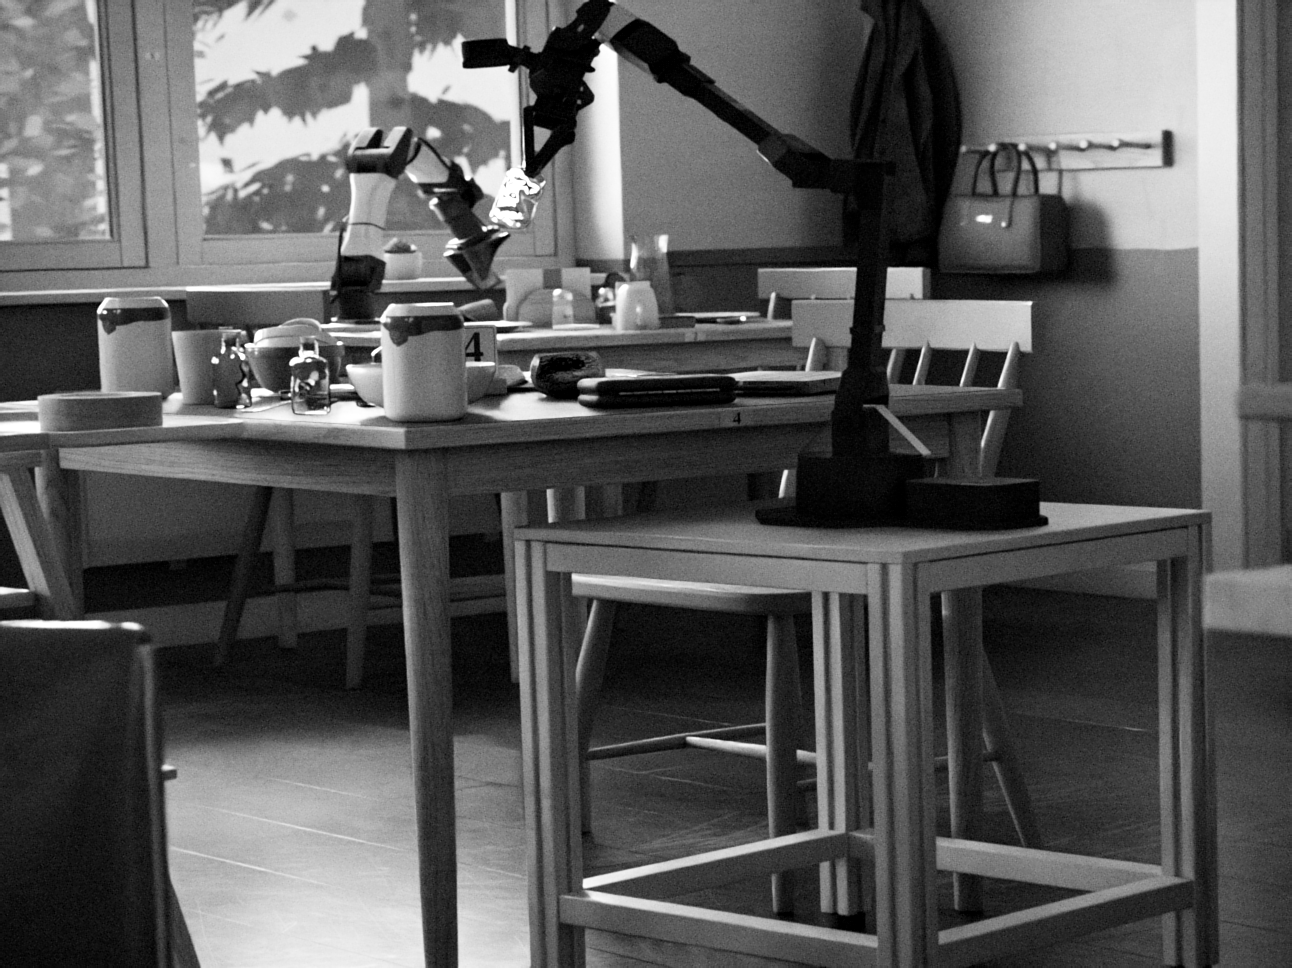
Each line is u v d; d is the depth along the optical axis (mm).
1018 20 7081
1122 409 6972
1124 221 6915
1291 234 6693
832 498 3421
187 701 5757
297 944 3809
